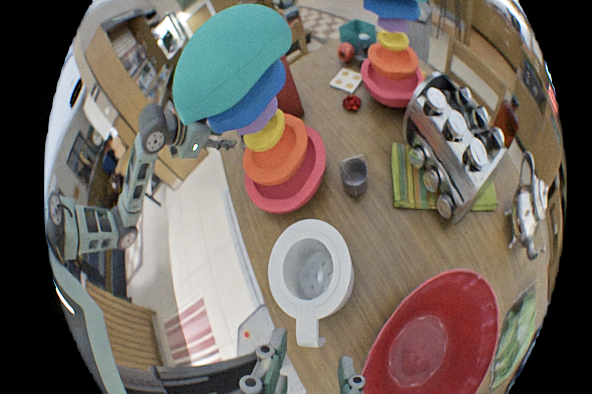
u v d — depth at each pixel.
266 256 0.470
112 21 0.434
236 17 0.176
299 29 0.937
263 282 0.444
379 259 0.389
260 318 0.869
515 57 0.835
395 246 0.388
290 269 0.306
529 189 0.168
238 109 0.247
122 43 0.960
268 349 0.117
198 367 0.406
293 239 0.288
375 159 0.487
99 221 0.225
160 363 0.945
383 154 0.486
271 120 0.394
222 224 1.512
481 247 0.298
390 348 0.293
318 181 0.417
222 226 1.504
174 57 2.048
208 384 0.380
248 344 0.821
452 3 1.354
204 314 1.219
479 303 0.186
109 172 2.666
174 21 2.549
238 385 0.490
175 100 0.205
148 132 0.250
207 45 0.170
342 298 0.235
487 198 0.317
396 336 0.301
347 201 0.466
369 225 0.426
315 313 0.235
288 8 1.524
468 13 1.097
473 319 0.196
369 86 0.486
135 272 1.687
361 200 0.456
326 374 0.315
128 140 1.185
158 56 1.813
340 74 0.655
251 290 1.212
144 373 0.191
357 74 0.631
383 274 0.373
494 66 1.284
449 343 0.239
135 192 0.314
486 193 0.325
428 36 1.154
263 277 0.449
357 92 0.605
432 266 0.339
